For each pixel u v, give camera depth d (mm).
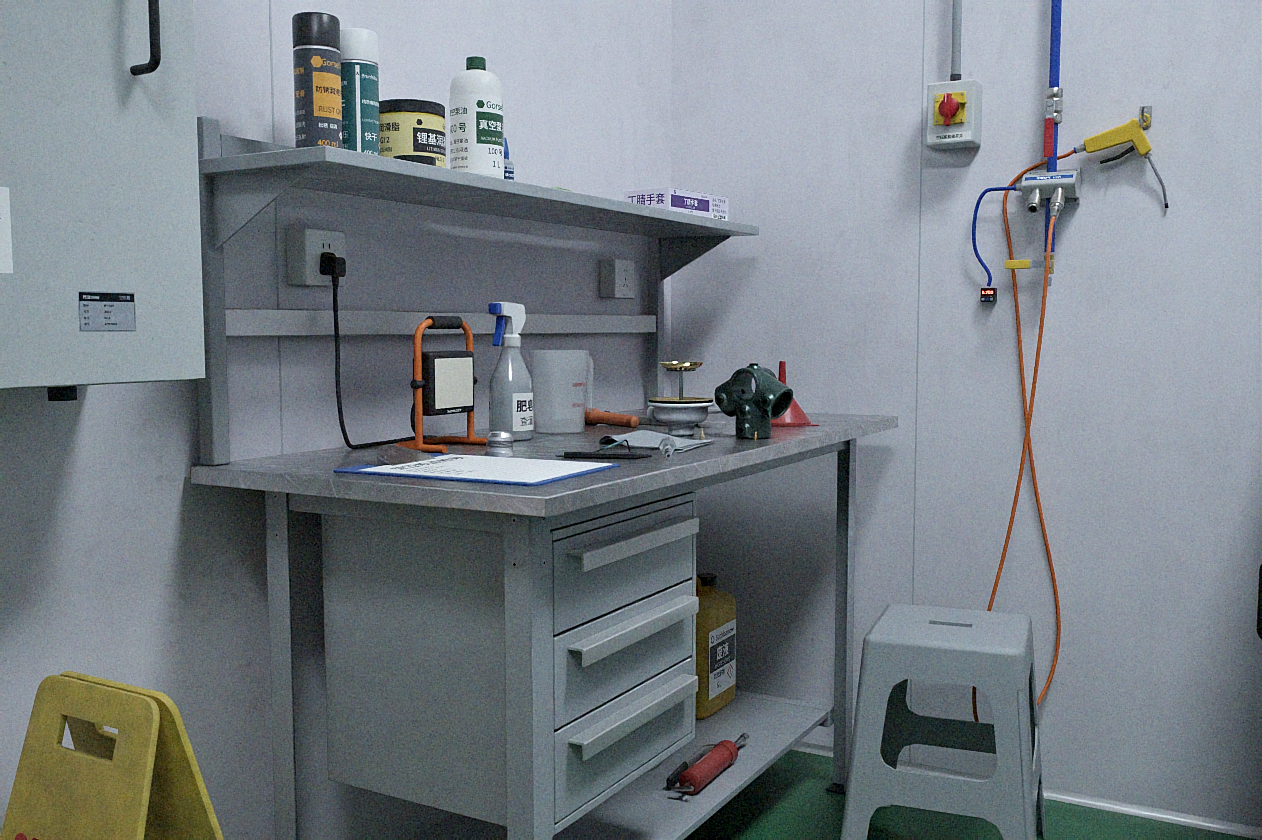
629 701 1647
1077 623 2424
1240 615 2270
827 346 2654
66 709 1302
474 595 1511
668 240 2691
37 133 1169
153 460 1562
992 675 2013
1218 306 2249
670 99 2802
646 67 2693
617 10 2569
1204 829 2314
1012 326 2445
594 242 2524
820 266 2648
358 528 1604
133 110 1264
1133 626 2370
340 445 1870
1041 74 2379
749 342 2751
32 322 1172
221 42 1632
